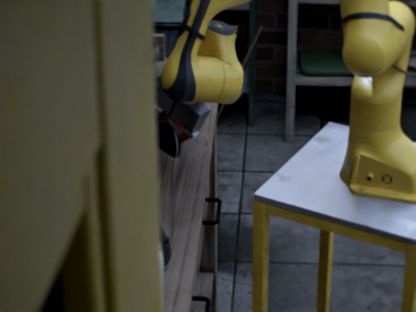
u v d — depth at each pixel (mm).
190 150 2720
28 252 278
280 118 4823
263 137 4675
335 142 2743
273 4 4832
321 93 5016
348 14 2375
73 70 312
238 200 4243
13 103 259
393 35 2365
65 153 309
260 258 2605
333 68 4584
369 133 2491
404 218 2440
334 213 2461
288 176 2602
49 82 288
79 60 318
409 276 2416
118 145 373
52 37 288
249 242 3991
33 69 273
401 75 2473
